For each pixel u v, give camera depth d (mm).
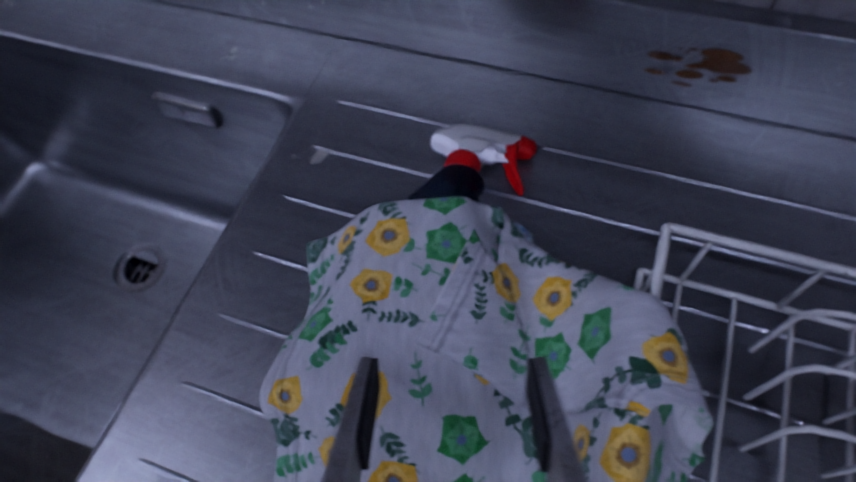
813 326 428
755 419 400
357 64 602
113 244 939
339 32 618
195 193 898
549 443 145
